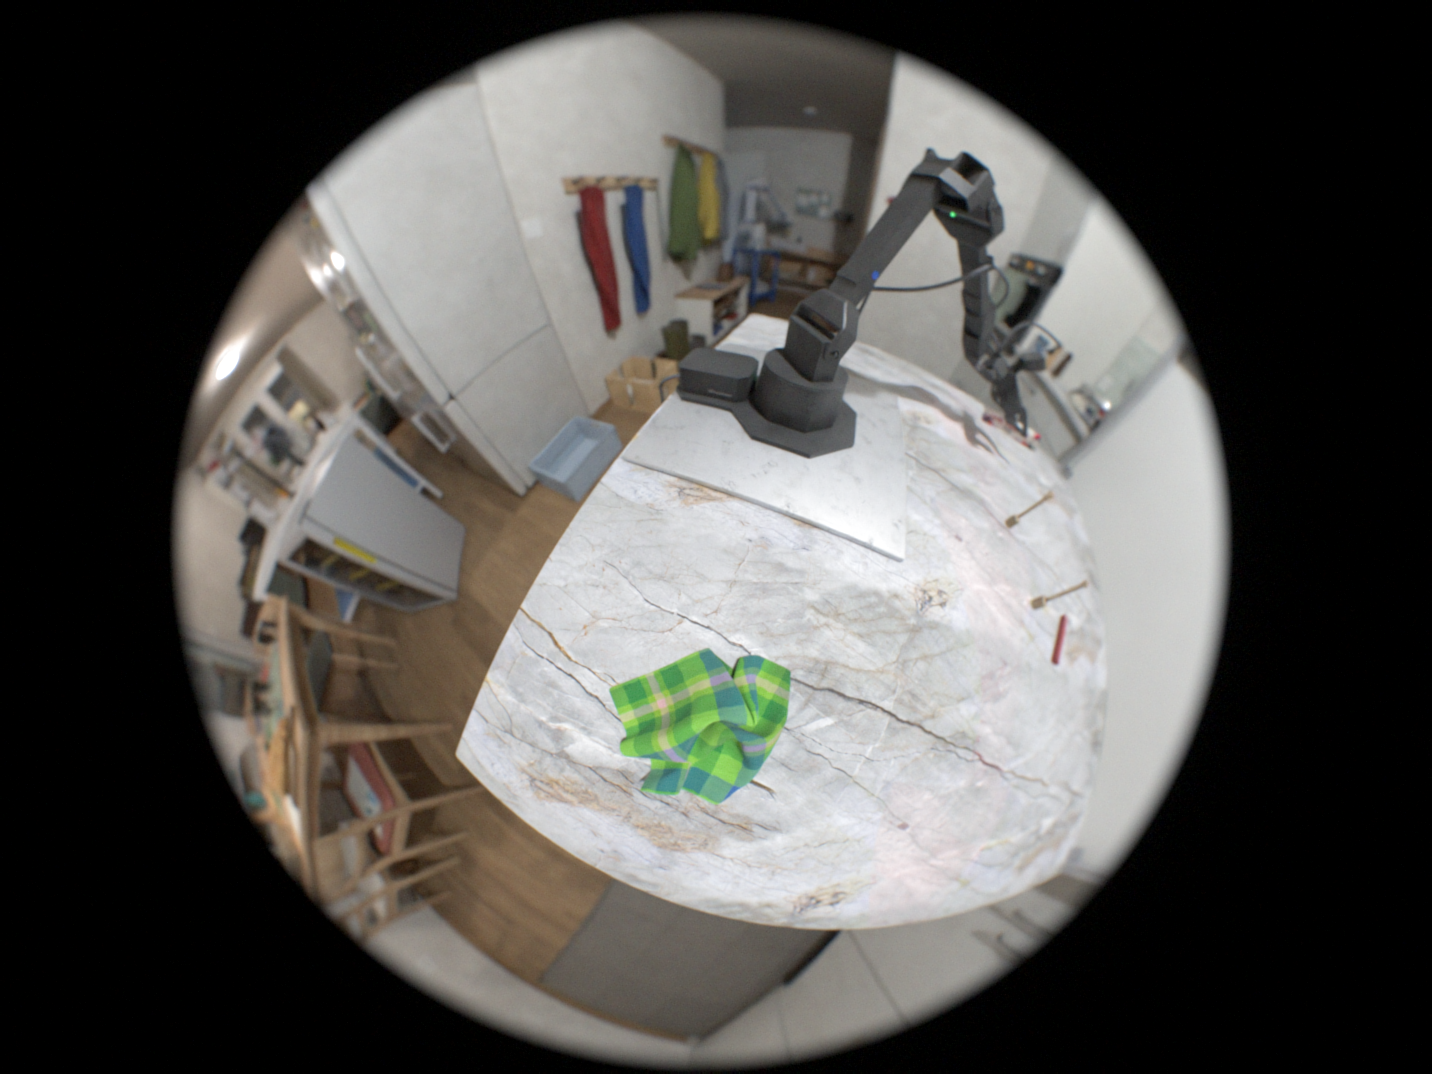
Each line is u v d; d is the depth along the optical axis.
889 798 0.161
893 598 0.258
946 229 0.112
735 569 0.282
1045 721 0.144
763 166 1.200
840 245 1.899
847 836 0.148
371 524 0.571
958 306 0.860
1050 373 0.481
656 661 0.244
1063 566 0.245
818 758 0.194
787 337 0.298
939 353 1.215
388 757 0.588
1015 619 0.224
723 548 0.293
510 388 0.893
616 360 1.411
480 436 0.864
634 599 0.272
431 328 0.452
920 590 0.260
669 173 0.699
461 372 0.650
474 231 0.339
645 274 1.049
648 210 0.836
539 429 1.157
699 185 0.865
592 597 0.273
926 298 0.959
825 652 0.240
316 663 0.397
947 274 0.737
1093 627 0.175
